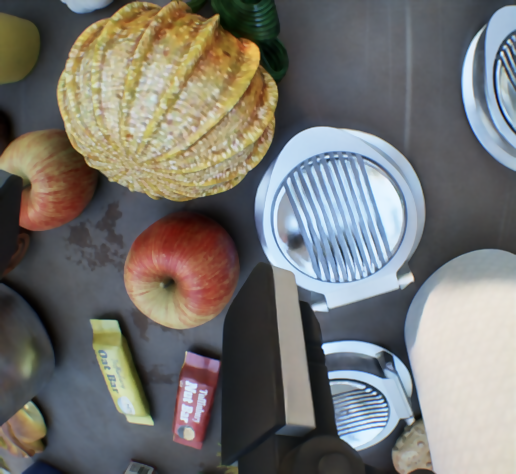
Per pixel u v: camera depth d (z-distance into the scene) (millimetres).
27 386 299
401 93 252
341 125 265
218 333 325
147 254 238
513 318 181
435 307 249
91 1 230
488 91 216
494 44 206
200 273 238
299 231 261
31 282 344
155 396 358
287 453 53
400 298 293
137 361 348
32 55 269
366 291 263
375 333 304
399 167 260
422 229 271
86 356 359
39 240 328
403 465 309
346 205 256
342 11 242
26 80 287
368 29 243
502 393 144
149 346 340
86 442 407
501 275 227
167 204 299
